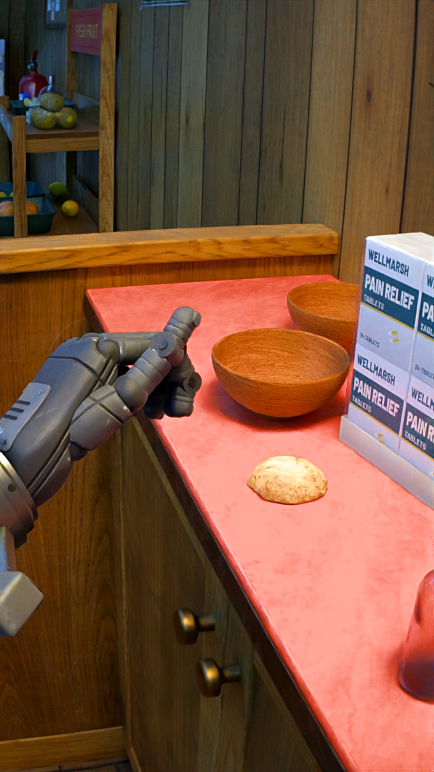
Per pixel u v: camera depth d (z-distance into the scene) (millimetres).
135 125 2172
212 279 1065
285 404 665
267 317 942
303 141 1156
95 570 1198
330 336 806
